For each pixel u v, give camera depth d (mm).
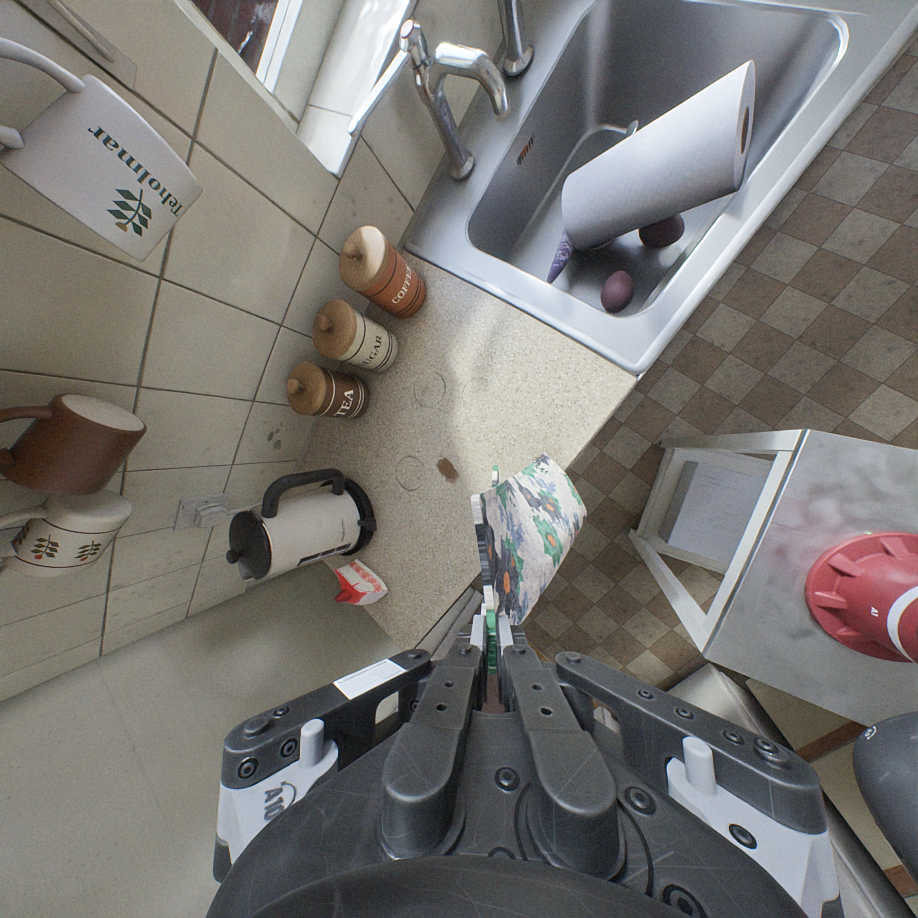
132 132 175
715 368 1010
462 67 279
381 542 581
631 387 379
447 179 463
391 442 551
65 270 242
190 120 242
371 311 549
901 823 166
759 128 369
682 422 1069
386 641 968
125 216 193
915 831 159
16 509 313
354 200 399
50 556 291
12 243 212
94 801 412
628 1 342
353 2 323
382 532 578
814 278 870
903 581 319
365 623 981
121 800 427
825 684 403
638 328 369
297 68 342
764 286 927
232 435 490
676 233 435
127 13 188
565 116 454
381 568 587
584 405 406
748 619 441
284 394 525
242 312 383
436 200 475
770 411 951
